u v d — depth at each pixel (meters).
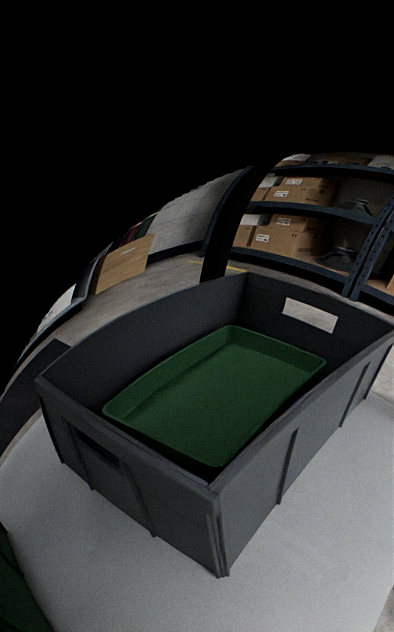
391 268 1.305
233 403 0.328
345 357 0.438
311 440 0.325
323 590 0.313
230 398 0.330
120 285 0.724
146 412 0.273
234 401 0.330
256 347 0.387
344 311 0.373
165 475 0.149
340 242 1.248
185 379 0.317
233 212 0.242
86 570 0.214
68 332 0.484
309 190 0.717
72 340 0.485
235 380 0.348
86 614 0.198
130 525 0.256
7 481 0.171
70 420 0.142
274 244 1.048
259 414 0.335
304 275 1.268
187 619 0.244
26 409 0.334
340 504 0.374
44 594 0.176
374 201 0.938
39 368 0.378
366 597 0.329
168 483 0.155
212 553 0.218
